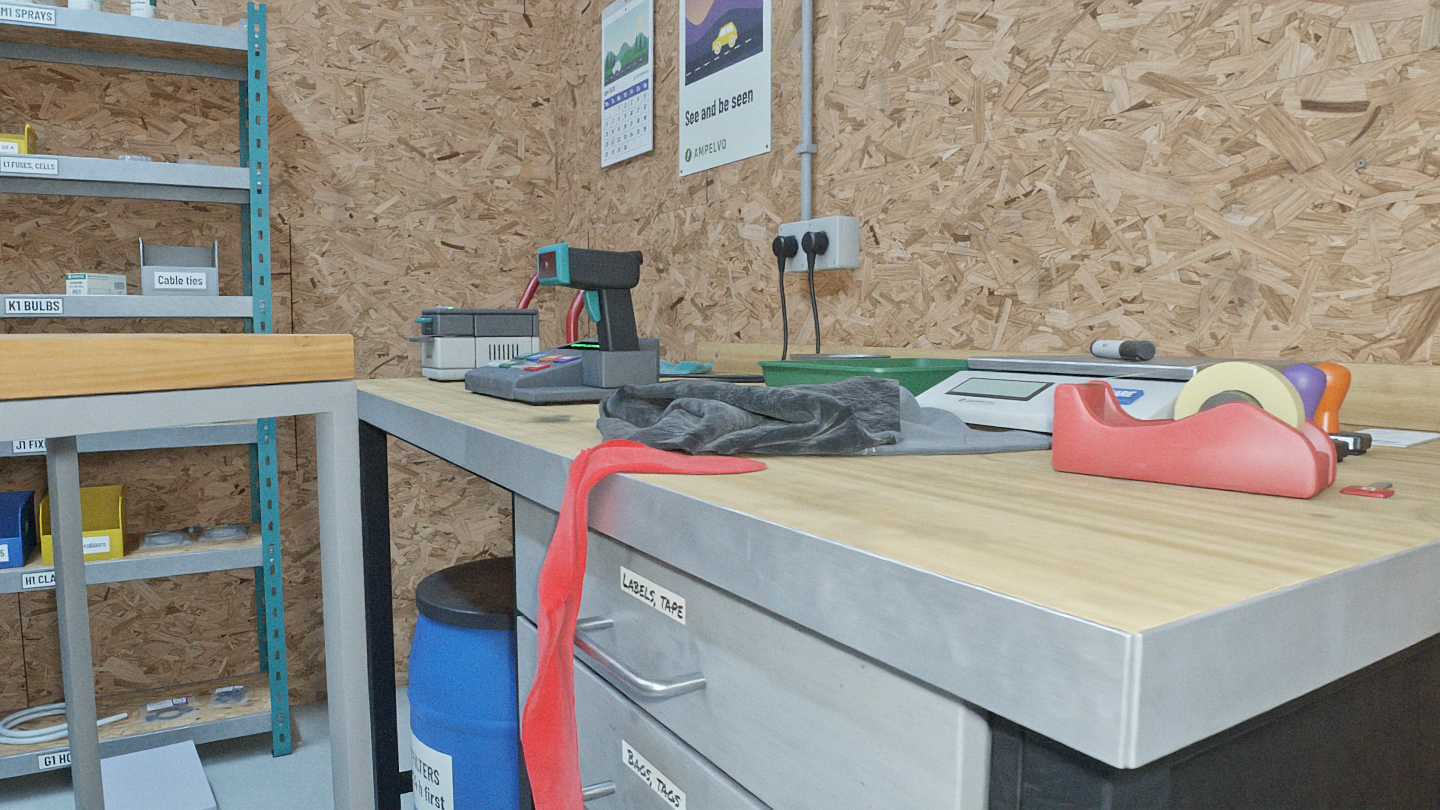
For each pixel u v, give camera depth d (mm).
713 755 530
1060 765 339
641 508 544
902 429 712
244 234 2233
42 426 521
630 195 2228
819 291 1606
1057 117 1164
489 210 2554
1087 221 1134
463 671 1309
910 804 387
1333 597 330
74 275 1892
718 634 520
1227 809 441
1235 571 338
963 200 1310
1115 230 1100
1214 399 513
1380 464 605
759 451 654
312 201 2315
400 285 2444
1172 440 524
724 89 1840
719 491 509
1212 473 510
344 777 723
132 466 2147
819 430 640
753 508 462
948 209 1336
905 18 1393
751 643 491
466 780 1314
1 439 503
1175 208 1031
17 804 1825
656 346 1197
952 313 1338
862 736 413
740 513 450
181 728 1975
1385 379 832
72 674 965
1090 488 518
